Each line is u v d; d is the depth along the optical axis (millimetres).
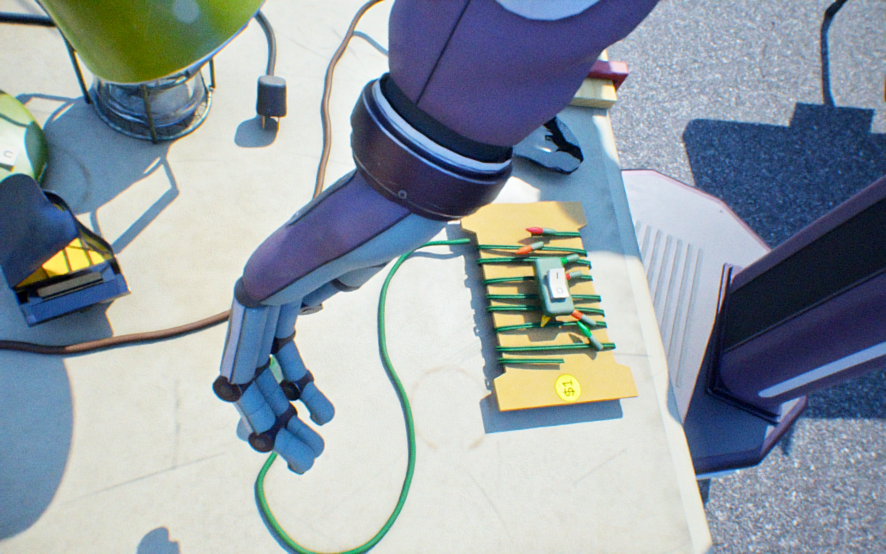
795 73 2023
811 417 1514
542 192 660
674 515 548
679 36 1974
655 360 607
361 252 257
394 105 239
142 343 505
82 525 447
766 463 1437
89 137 567
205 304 529
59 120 567
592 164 691
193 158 582
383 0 678
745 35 2046
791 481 1433
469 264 604
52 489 452
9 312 493
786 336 1041
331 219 260
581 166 686
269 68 636
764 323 1111
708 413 1160
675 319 1227
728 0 2100
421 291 580
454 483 516
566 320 581
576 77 223
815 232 1087
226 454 486
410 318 566
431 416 534
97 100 584
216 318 520
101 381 487
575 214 634
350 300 560
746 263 1327
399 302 570
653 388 594
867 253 949
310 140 620
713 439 1141
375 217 250
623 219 669
